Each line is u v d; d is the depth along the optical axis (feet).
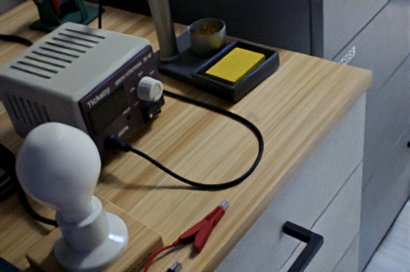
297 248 2.006
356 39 2.680
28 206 1.712
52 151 1.227
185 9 2.811
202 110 1.999
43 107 1.758
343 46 2.580
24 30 2.738
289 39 2.500
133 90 1.829
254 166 1.712
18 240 1.635
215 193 1.663
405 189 4.429
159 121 1.986
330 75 2.049
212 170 1.744
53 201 1.264
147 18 2.638
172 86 2.150
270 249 1.810
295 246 1.982
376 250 4.365
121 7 3.132
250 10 2.543
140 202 1.682
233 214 1.587
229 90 1.963
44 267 1.463
